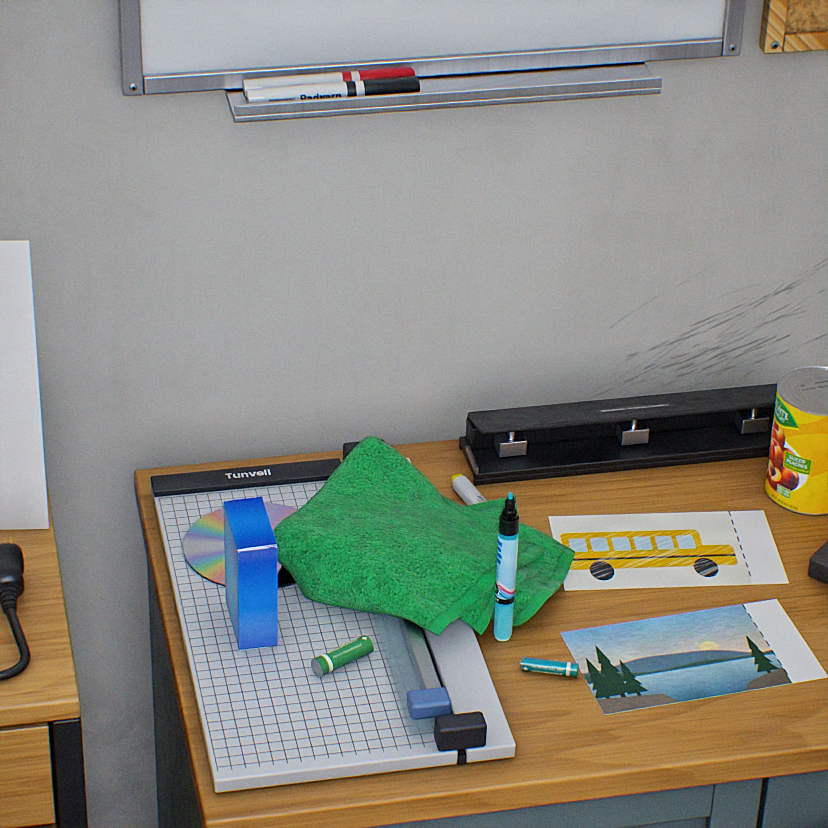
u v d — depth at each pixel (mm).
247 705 1814
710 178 2077
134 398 2077
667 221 2092
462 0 1926
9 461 1814
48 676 1704
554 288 2105
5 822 1731
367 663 1859
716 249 2118
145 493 2066
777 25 1991
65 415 2072
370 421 2140
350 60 1934
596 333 2139
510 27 1947
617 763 1795
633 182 2064
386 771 1773
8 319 1748
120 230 1987
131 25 1874
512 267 2084
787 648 1913
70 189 1957
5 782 1711
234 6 1888
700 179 2076
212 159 1969
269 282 2042
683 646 1911
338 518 1932
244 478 2050
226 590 1903
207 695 1822
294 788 1763
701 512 2064
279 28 1906
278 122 1964
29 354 1765
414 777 1776
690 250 2112
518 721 1832
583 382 2165
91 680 2231
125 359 2054
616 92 1942
